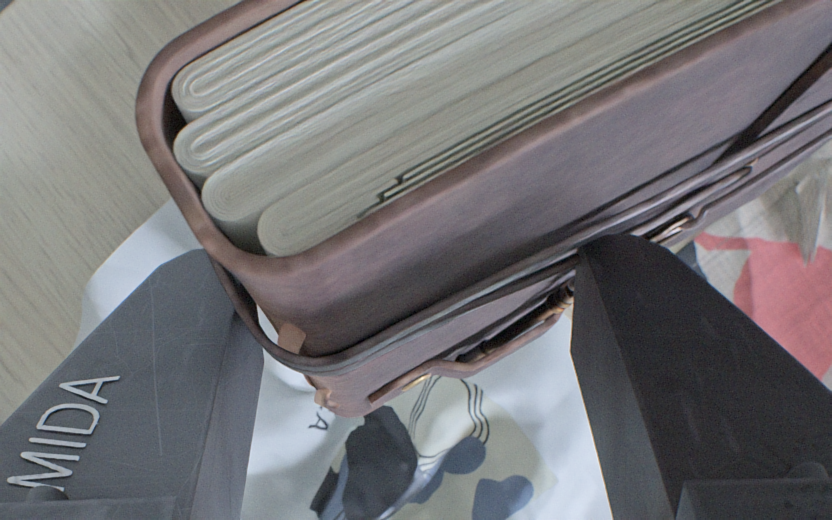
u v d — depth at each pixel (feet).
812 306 1.212
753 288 1.219
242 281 0.328
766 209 1.202
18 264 1.337
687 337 0.450
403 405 1.251
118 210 1.309
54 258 1.329
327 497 1.304
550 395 1.165
